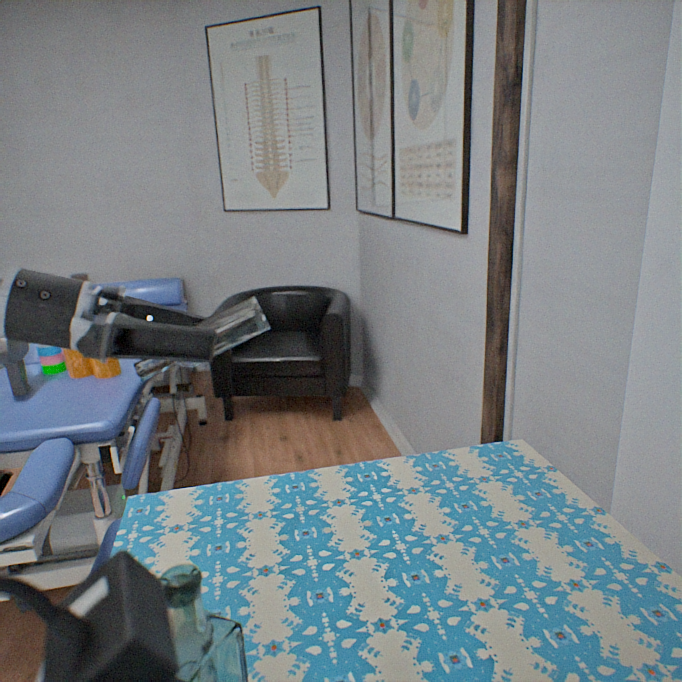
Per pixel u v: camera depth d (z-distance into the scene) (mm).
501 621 614
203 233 3509
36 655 1516
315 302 3157
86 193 3312
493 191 1357
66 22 3044
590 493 1142
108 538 1324
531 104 1220
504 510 813
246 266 3450
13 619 1646
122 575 253
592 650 572
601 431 1085
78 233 3367
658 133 866
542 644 582
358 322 3246
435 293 1947
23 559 1045
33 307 390
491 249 1398
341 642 595
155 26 3135
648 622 604
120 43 3124
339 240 3140
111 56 3134
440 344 1947
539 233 1239
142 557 744
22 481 1123
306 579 691
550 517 793
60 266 3401
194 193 3436
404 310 2346
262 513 831
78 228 3359
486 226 1498
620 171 961
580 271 1102
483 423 1555
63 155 3229
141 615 235
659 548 954
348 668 563
